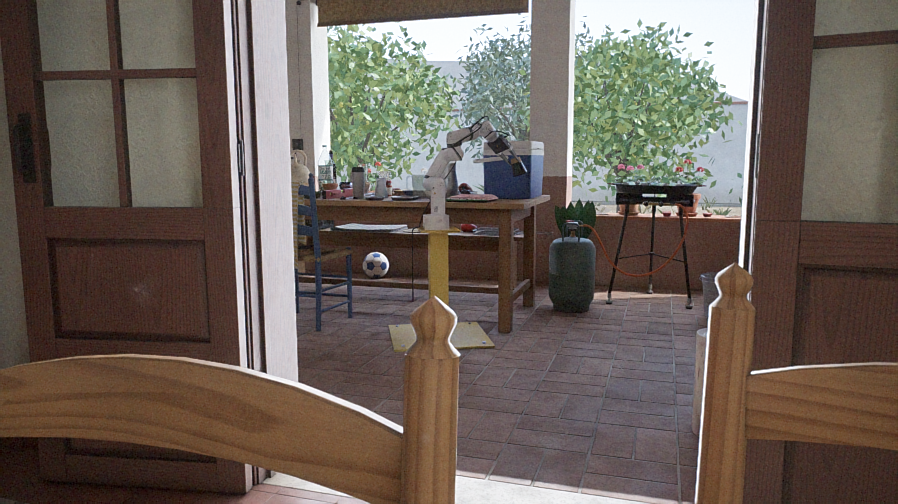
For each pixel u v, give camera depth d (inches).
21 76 76.45
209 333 78.53
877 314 56.05
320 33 235.53
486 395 113.87
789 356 59.42
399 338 148.18
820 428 19.20
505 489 81.54
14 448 93.60
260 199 79.89
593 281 174.15
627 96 343.27
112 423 19.09
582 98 364.96
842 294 57.04
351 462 16.26
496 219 152.80
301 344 145.47
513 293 161.30
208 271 76.72
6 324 92.14
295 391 16.73
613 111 352.21
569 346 143.18
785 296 58.97
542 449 92.70
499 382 120.42
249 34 77.22
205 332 78.30
